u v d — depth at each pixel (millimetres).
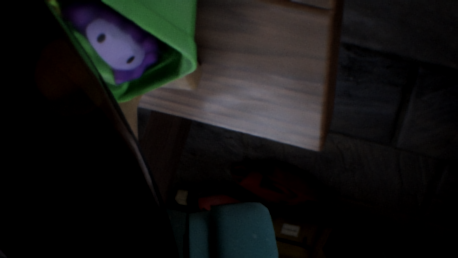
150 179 114
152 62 332
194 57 309
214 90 434
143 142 778
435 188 2177
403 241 2556
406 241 2549
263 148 2311
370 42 1620
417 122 1867
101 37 310
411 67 1655
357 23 1571
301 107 419
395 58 1647
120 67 322
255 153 2365
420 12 1464
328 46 356
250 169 2451
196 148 2472
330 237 2634
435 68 1630
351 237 2767
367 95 1827
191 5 317
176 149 783
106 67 318
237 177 2489
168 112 481
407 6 1460
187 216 102
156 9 303
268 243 97
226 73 411
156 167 769
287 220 2646
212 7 356
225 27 369
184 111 472
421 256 2501
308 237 2613
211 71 414
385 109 1858
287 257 2622
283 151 2284
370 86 1786
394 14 1499
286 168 2369
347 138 2072
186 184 2809
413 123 1878
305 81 392
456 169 2020
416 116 1843
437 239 2513
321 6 328
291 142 464
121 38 312
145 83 348
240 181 2448
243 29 365
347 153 2153
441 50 1558
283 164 2372
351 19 1565
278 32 358
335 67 401
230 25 366
